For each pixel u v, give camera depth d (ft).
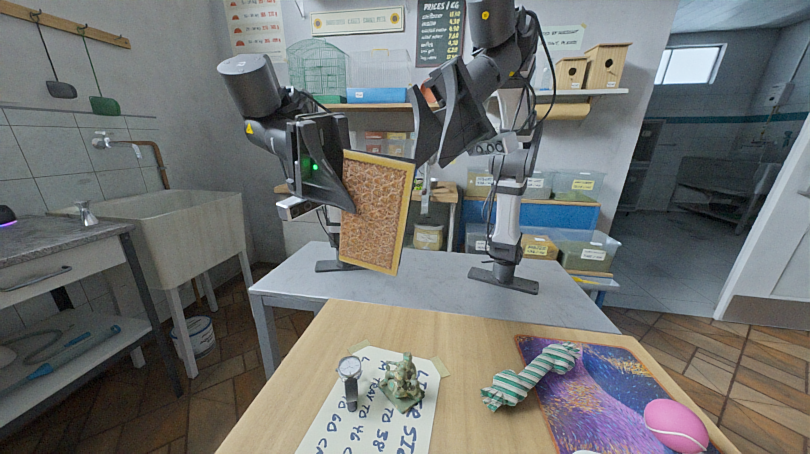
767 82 12.397
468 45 5.330
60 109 3.844
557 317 2.148
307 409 1.356
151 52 4.922
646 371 1.593
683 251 9.702
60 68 3.818
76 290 4.129
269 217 7.534
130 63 4.619
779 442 3.656
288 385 1.484
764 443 3.639
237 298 6.630
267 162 6.992
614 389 1.476
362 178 1.098
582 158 5.595
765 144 12.049
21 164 3.520
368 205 1.142
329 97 5.314
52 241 2.726
